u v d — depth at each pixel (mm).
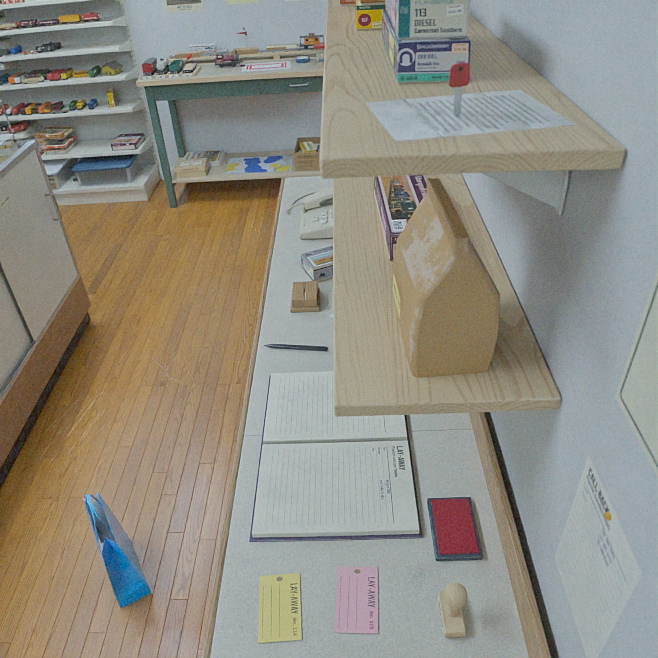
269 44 3828
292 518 918
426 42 650
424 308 651
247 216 3823
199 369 2620
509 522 840
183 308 3011
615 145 500
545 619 753
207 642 780
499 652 750
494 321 668
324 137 544
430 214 701
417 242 705
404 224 929
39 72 3786
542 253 733
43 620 1715
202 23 3748
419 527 906
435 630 779
